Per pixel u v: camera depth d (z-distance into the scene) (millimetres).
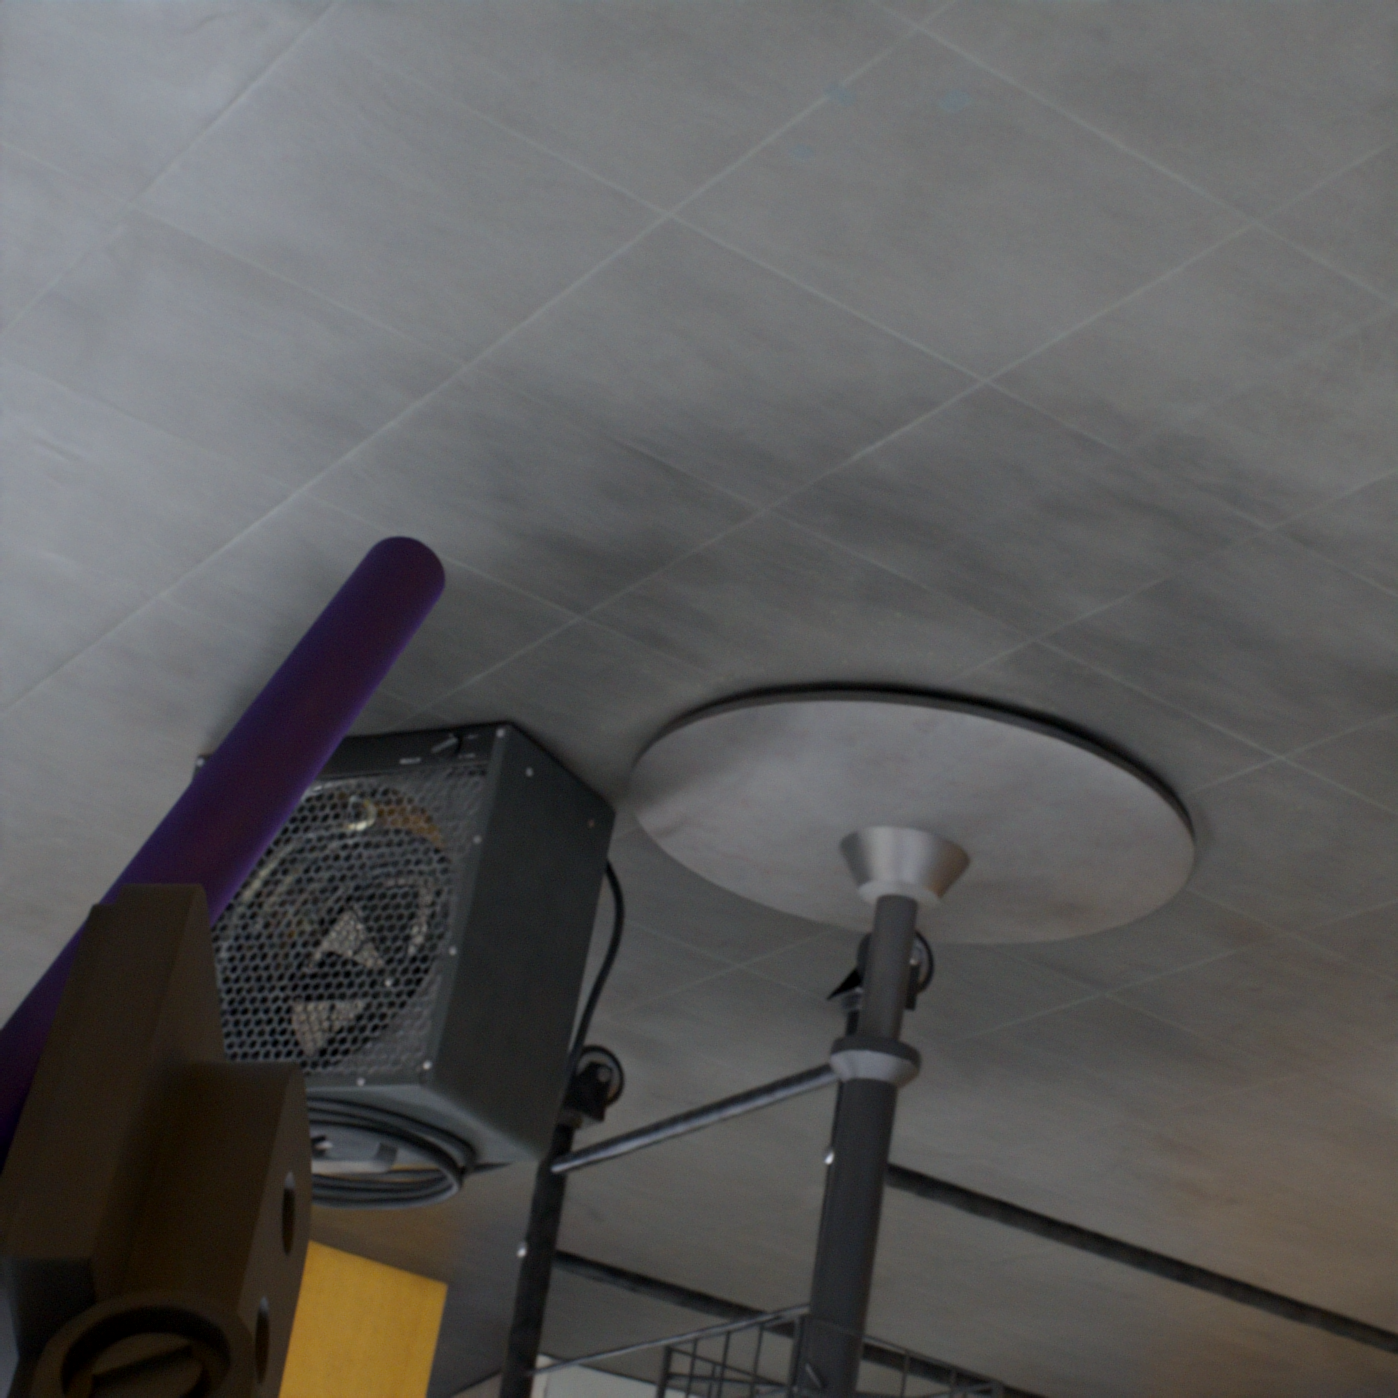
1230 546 1925
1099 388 1788
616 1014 2865
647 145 1645
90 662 2347
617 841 2498
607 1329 3910
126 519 2127
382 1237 3686
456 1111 2230
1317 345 1714
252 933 2422
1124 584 1989
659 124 1627
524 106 1632
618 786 2400
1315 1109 2797
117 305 1877
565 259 1755
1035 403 1813
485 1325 3989
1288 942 2467
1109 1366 3689
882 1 1510
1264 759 2182
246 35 1615
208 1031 211
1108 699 2137
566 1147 2806
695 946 2679
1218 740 2167
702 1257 3548
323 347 1882
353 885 2445
